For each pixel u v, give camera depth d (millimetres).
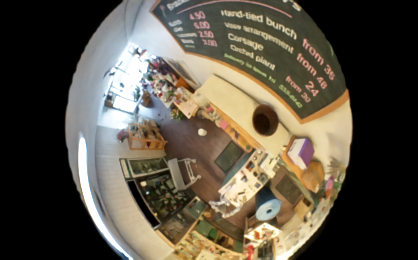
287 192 1523
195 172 2759
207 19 204
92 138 444
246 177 1425
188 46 535
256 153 1441
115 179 859
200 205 2220
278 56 176
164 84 2749
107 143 1155
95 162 487
